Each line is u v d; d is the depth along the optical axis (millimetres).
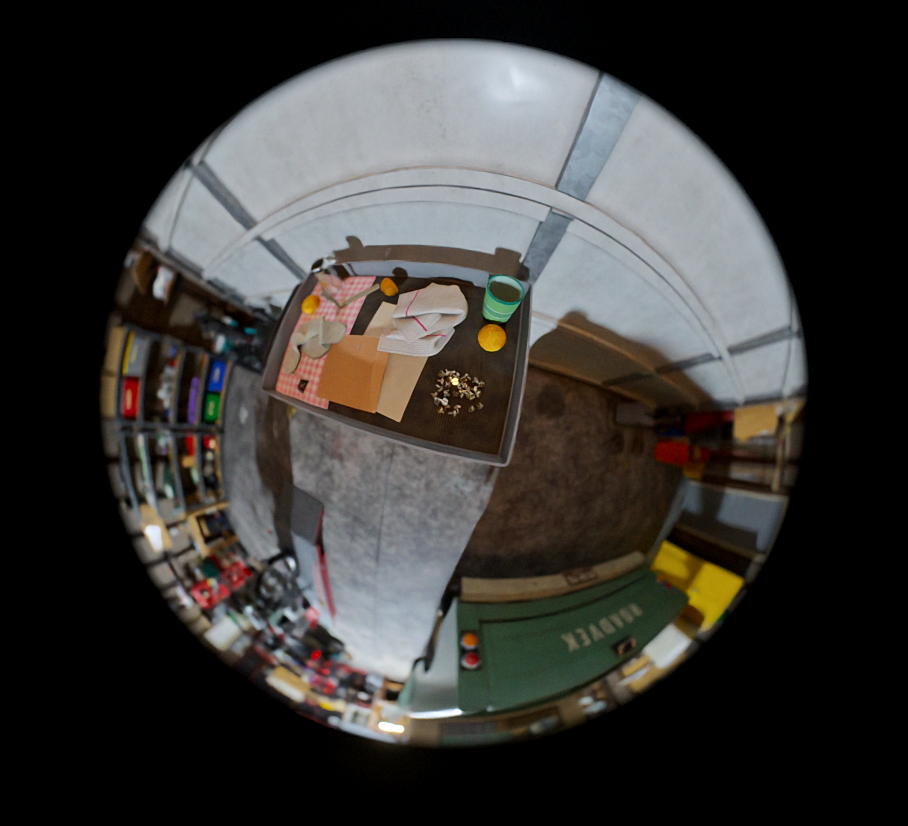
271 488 1091
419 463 1162
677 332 330
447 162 168
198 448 663
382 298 433
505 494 1131
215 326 600
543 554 1041
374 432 338
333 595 912
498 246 396
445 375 404
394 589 981
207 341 867
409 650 739
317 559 859
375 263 395
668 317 311
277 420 1189
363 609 899
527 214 251
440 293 396
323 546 1030
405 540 1074
